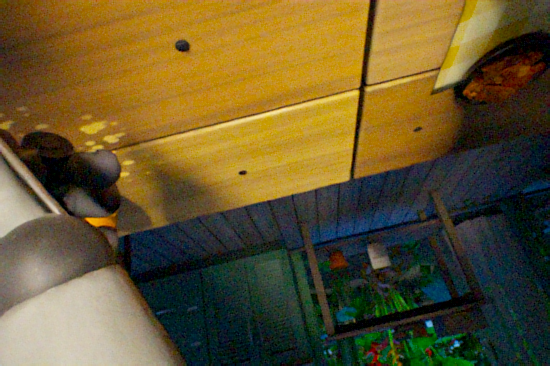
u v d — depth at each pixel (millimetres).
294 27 176
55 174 117
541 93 279
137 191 283
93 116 201
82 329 60
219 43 175
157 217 332
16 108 185
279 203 2283
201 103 210
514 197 3201
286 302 2674
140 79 185
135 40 164
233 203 339
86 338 59
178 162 259
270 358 2526
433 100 256
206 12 159
